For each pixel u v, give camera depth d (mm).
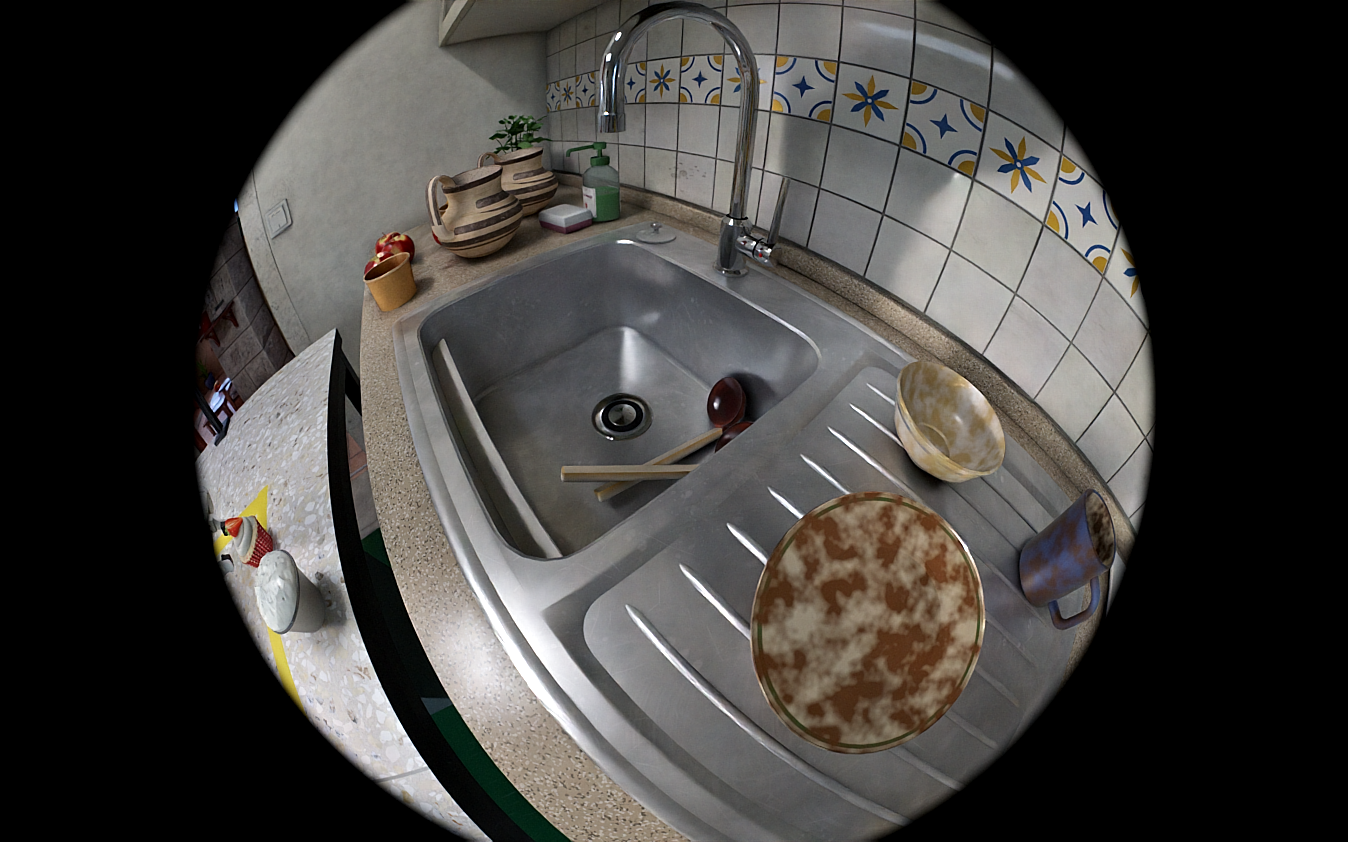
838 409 318
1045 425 267
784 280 470
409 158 591
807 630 179
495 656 162
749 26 291
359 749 86
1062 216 155
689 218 614
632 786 109
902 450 286
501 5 284
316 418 332
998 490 246
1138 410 122
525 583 197
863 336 393
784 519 243
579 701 148
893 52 196
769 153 427
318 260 546
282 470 264
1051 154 124
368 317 416
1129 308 109
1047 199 163
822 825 79
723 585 210
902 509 228
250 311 949
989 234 253
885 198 340
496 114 677
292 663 111
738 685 164
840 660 163
